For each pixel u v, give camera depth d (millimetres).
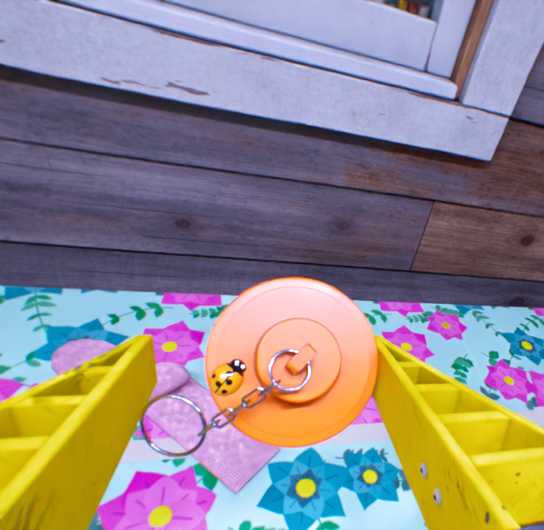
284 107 525
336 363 107
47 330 495
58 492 62
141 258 663
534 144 675
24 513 54
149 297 581
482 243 808
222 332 106
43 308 518
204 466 419
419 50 542
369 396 116
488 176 697
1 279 631
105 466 80
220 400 104
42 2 405
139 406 102
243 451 438
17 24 413
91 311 535
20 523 53
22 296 523
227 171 594
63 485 64
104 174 556
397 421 101
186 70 471
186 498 394
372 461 479
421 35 530
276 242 696
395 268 800
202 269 705
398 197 692
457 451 73
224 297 622
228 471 417
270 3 471
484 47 526
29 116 487
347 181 643
